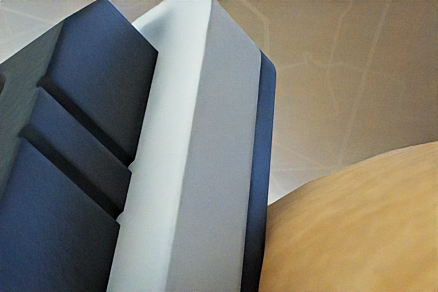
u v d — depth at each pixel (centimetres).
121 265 5.1
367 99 11.2
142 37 6.5
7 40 10.7
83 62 5.9
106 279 5.1
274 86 6.8
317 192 6.0
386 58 11.0
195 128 5.7
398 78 11.1
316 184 6.2
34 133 5.2
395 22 10.8
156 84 6.3
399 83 11.2
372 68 11.0
